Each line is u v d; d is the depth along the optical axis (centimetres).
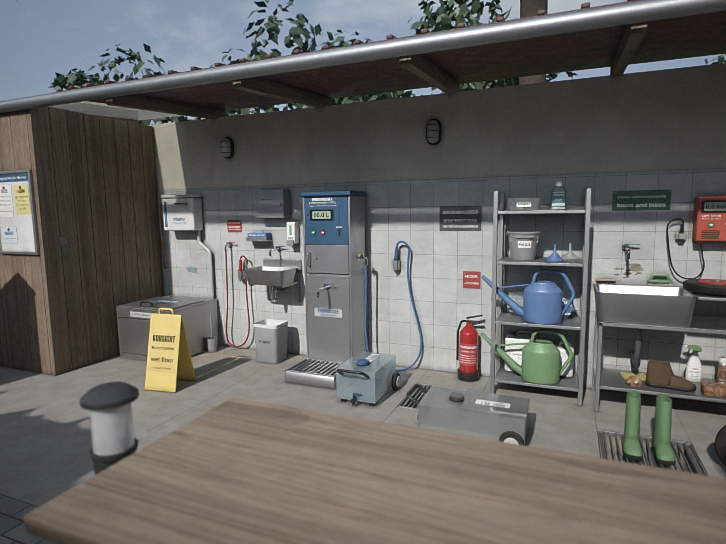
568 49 302.5
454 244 401.5
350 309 405.7
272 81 358.1
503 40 246.6
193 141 492.8
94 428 134.5
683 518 97.8
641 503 102.9
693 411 329.1
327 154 437.0
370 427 140.8
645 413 327.1
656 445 271.8
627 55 280.8
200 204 493.4
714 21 255.8
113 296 472.6
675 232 340.2
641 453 266.4
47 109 406.7
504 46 288.6
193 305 470.6
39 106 382.9
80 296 440.3
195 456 125.6
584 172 358.5
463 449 127.1
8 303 434.6
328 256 407.7
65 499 107.5
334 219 401.4
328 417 148.0
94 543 94.0
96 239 453.3
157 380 382.2
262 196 452.9
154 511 102.7
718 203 319.2
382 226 424.1
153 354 385.5
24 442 298.9
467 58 314.8
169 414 337.1
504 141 377.5
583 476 113.6
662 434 269.3
